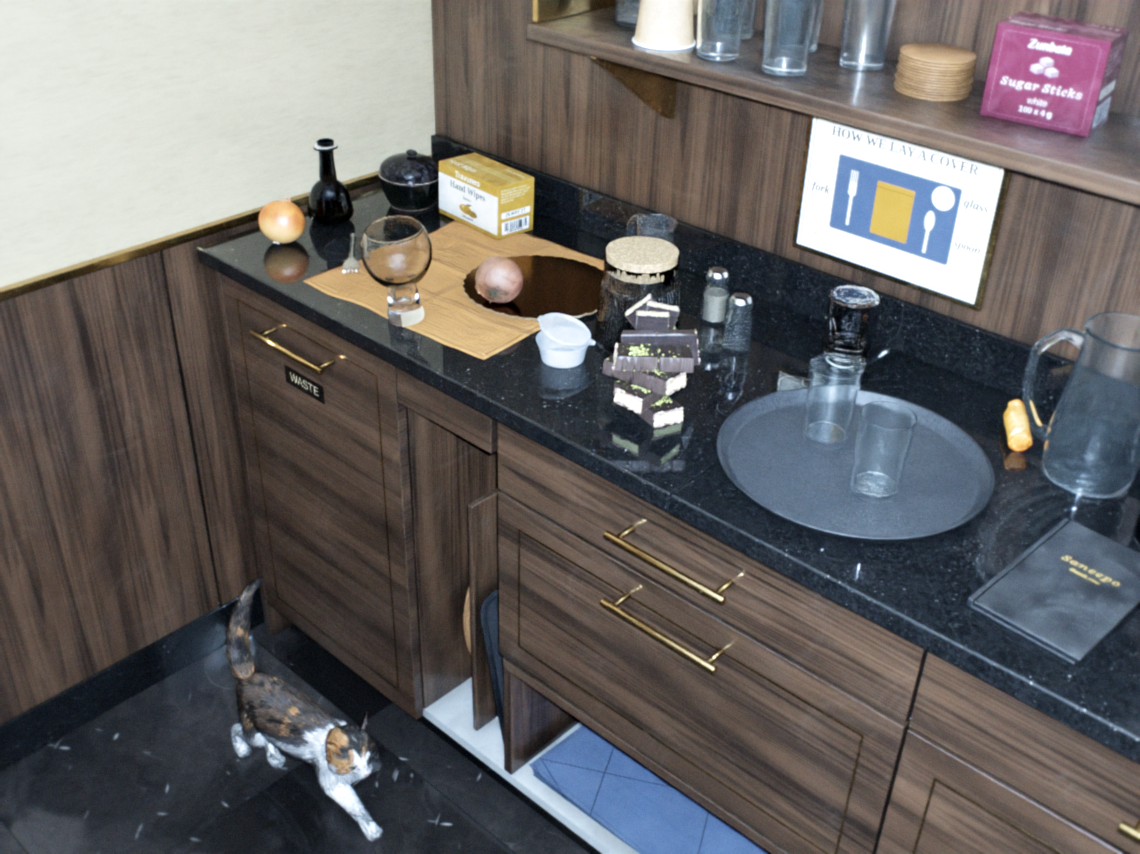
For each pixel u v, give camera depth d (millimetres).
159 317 2090
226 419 2289
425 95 2366
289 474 2192
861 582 1328
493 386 1677
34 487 2032
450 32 2223
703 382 1703
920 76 1462
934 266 1703
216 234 2112
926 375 1738
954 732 1321
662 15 1621
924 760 1368
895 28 1616
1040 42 1349
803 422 1609
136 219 1998
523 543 1758
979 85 1537
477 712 2154
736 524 1415
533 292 1919
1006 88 1393
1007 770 1289
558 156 2152
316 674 2448
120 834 2092
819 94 1478
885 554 1372
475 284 1937
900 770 1401
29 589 2102
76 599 2187
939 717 1328
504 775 2109
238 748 2248
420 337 1797
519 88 2154
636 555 1521
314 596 2316
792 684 1473
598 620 1702
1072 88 1349
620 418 1613
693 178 1957
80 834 2088
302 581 2328
